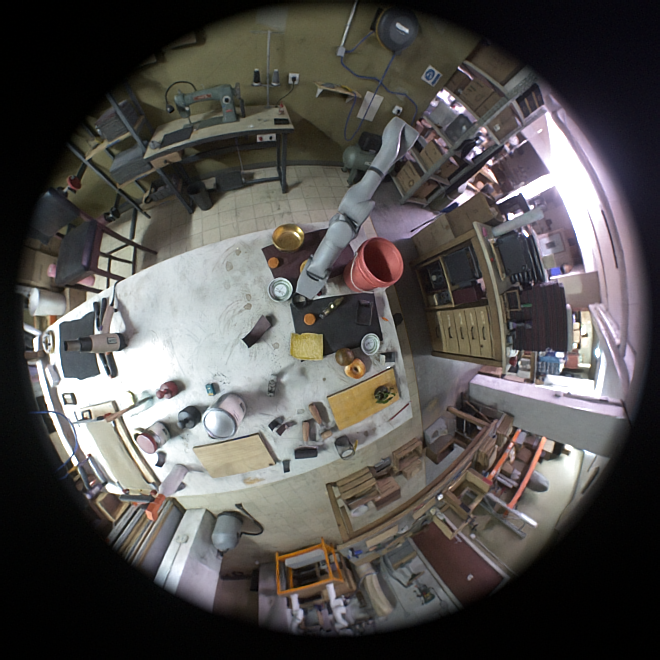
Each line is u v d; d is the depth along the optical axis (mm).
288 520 1130
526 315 815
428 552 849
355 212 292
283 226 536
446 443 1655
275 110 659
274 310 548
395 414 671
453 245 1170
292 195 1434
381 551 629
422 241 1725
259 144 973
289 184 1430
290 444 523
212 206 1176
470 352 1289
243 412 453
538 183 1728
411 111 838
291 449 522
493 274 881
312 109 795
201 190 1008
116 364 319
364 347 629
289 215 1415
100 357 274
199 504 841
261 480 466
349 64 398
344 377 608
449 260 1313
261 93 530
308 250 596
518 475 1232
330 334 601
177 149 473
